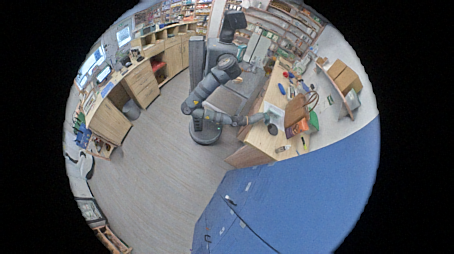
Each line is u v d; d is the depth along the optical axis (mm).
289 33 972
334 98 423
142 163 1142
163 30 684
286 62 1474
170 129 1398
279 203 228
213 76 358
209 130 1265
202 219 835
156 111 1451
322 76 608
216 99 1731
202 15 1235
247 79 1041
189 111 447
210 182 1258
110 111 676
